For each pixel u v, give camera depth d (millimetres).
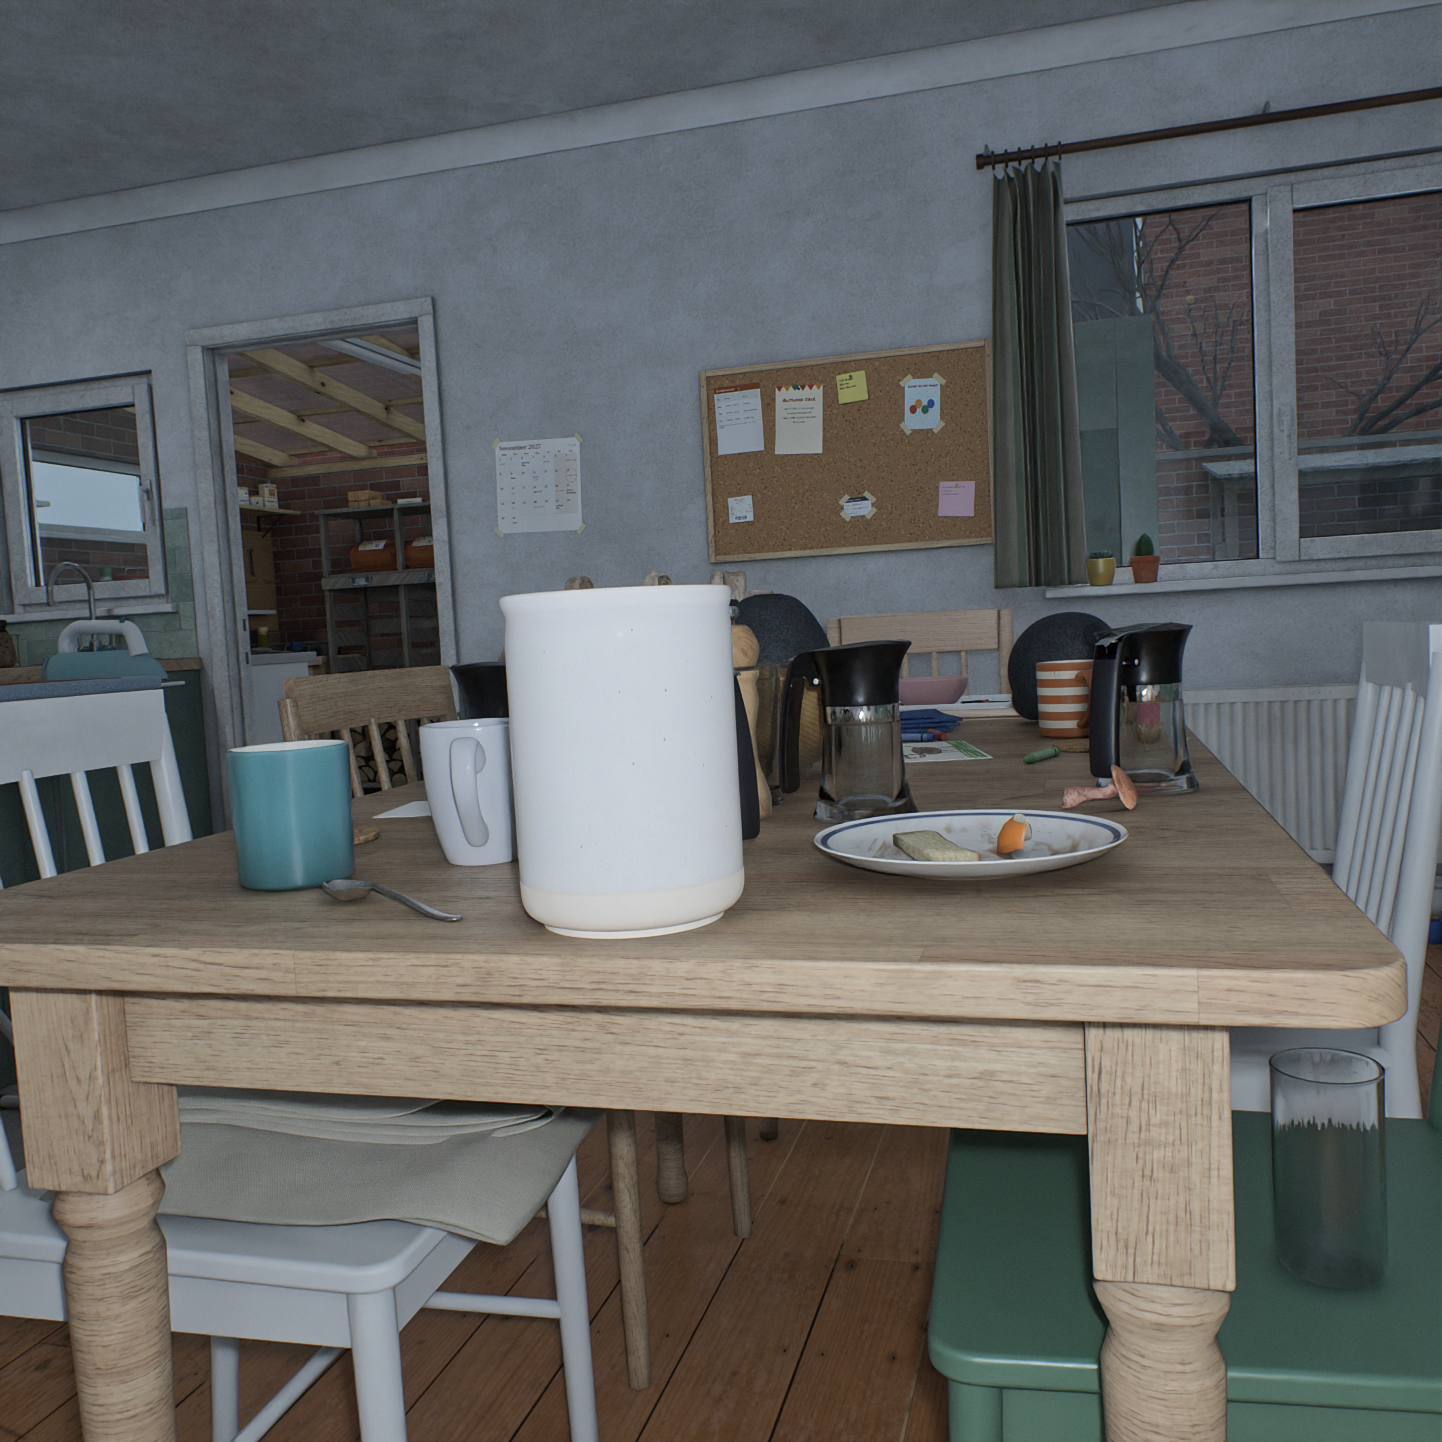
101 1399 853
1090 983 569
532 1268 1831
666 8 3320
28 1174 846
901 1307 1675
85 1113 829
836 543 3890
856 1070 710
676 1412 1475
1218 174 3526
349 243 4264
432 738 896
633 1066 747
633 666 646
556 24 3375
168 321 4480
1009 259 3555
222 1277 962
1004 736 1664
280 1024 811
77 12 3180
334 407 7184
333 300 4298
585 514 4115
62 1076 832
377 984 669
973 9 3416
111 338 4549
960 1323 815
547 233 4071
